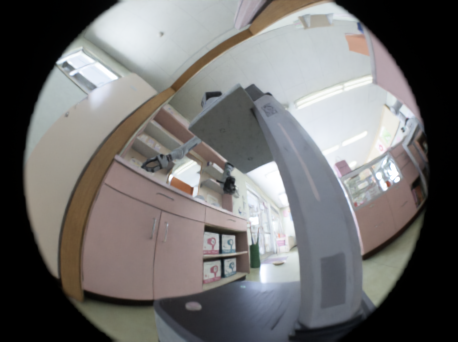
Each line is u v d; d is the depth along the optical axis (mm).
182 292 448
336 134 2093
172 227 648
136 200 522
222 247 1072
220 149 635
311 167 190
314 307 60
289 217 5856
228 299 240
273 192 4621
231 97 401
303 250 142
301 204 176
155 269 424
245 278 1049
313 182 176
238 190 2505
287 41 805
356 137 1945
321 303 58
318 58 878
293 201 198
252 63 1200
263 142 593
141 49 777
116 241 337
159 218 602
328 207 140
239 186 2794
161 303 154
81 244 170
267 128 330
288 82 1379
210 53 830
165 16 417
